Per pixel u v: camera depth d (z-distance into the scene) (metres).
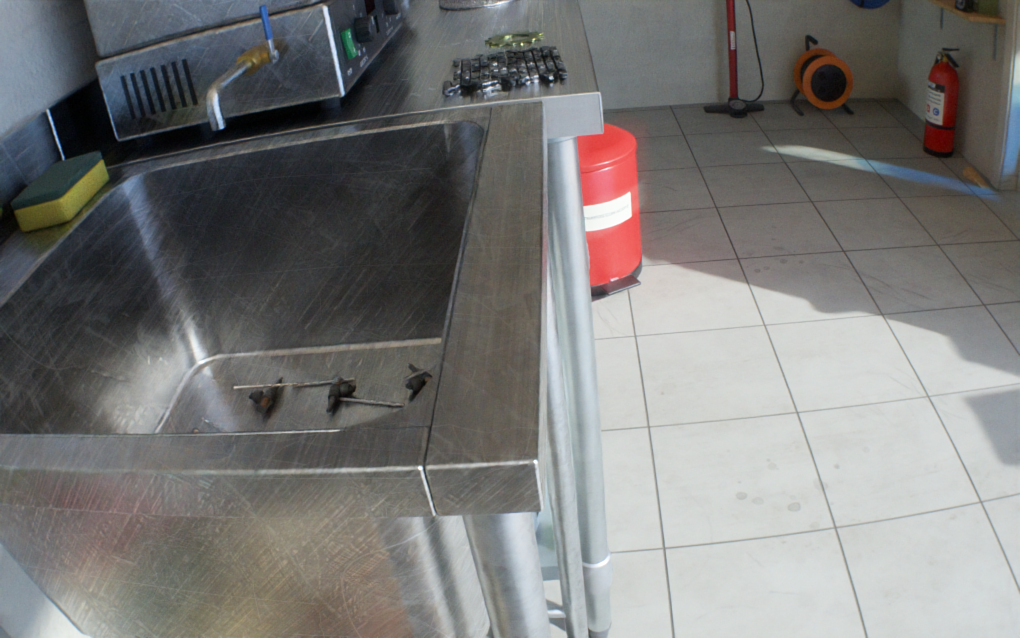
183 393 0.726
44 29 0.678
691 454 1.503
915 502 1.283
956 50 2.255
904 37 2.875
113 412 0.610
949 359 1.600
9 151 0.603
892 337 1.705
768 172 2.548
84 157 0.639
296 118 0.708
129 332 0.651
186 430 0.676
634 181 1.943
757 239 2.173
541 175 0.508
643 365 1.764
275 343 0.760
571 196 0.733
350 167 0.655
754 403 1.598
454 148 0.640
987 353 1.590
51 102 0.703
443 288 0.715
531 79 0.690
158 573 0.402
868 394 1.557
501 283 0.398
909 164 2.498
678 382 1.695
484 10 1.034
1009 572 1.091
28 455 0.325
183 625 0.438
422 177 0.657
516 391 0.324
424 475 0.296
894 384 1.567
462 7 1.062
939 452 1.372
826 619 1.121
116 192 0.643
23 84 0.651
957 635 1.022
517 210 0.467
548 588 1.281
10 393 0.476
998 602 1.048
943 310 1.759
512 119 0.610
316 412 0.676
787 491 1.376
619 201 1.911
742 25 2.996
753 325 1.830
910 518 1.254
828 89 2.885
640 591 1.246
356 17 0.736
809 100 2.929
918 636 1.044
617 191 1.893
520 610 0.361
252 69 0.637
